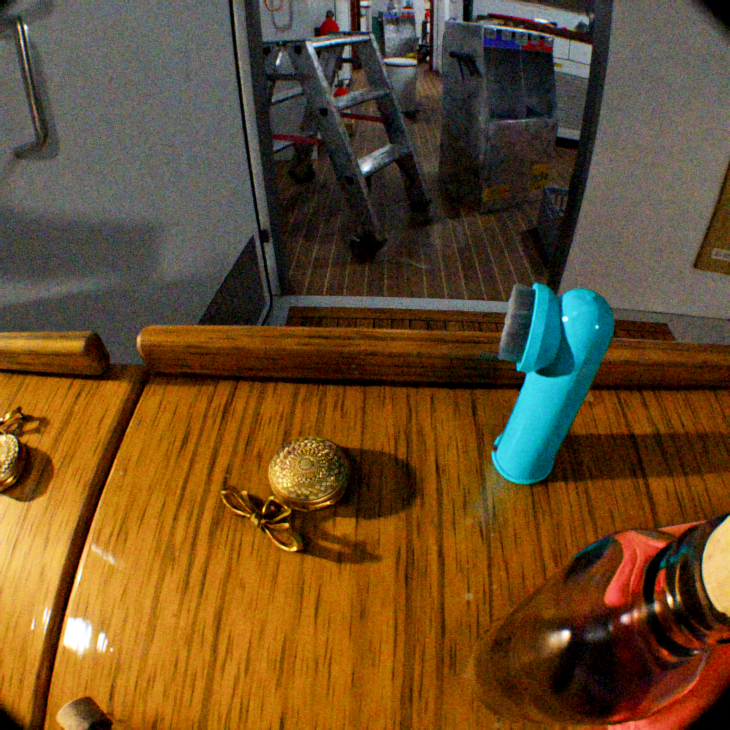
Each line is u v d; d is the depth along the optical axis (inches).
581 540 5.12
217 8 27.07
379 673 4.12
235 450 6.38
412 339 6.69
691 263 46.64
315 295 56.49
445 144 71.57
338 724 3.66
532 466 5.57
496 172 67.00
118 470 6.08
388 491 5.88
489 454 6.21
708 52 26.66
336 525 5.54
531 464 5.54
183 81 25.98
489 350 6.56
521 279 58.19
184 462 6.22
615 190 41.81
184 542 5.32
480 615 4.56
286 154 90.87
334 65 60.35
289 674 4.12
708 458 5.72
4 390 7.27
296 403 7.00
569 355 4.21
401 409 6.86
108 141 20.11
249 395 7.13
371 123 111.88
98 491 5.92
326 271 60.03
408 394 7.06
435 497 5.78
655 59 29.63
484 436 6.44
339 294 56.35
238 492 5.60
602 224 45.21
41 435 6.50
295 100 81.59
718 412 6.37
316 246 64.73
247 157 40.23
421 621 4.57
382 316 53.06
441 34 157.26
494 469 6.03
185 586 4.87
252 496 5.85
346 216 71.21
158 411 6.91
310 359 6.85
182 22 23.26
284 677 4.09
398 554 5.22
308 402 7.00
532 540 5.21
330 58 59.73
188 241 31.81
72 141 17.23
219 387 7.26
